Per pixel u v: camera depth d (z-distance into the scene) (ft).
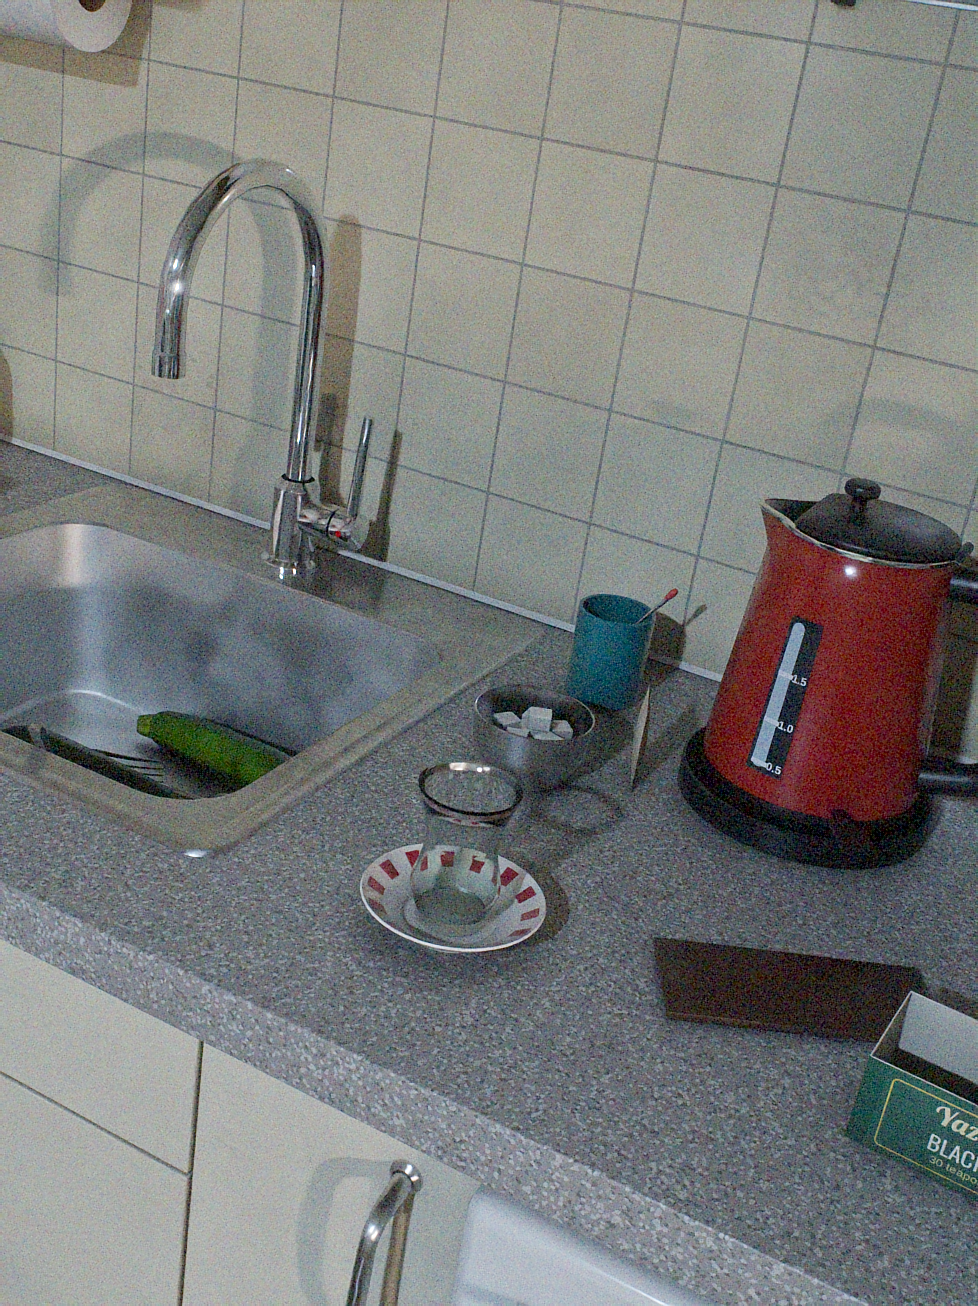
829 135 3.538
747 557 3.960
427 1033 2.547
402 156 4.077
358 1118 2.510
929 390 3.608
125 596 4.534
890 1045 2.566
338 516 4.246
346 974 2.664
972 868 3.351
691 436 3.930
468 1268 2.498
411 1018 2.578
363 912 2.848
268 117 4.236
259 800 3.154
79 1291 3.273
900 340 3.605
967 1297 2.179
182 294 3.530
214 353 4.576
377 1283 2.809
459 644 4.057
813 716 3.182
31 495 4.648
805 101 3.540
